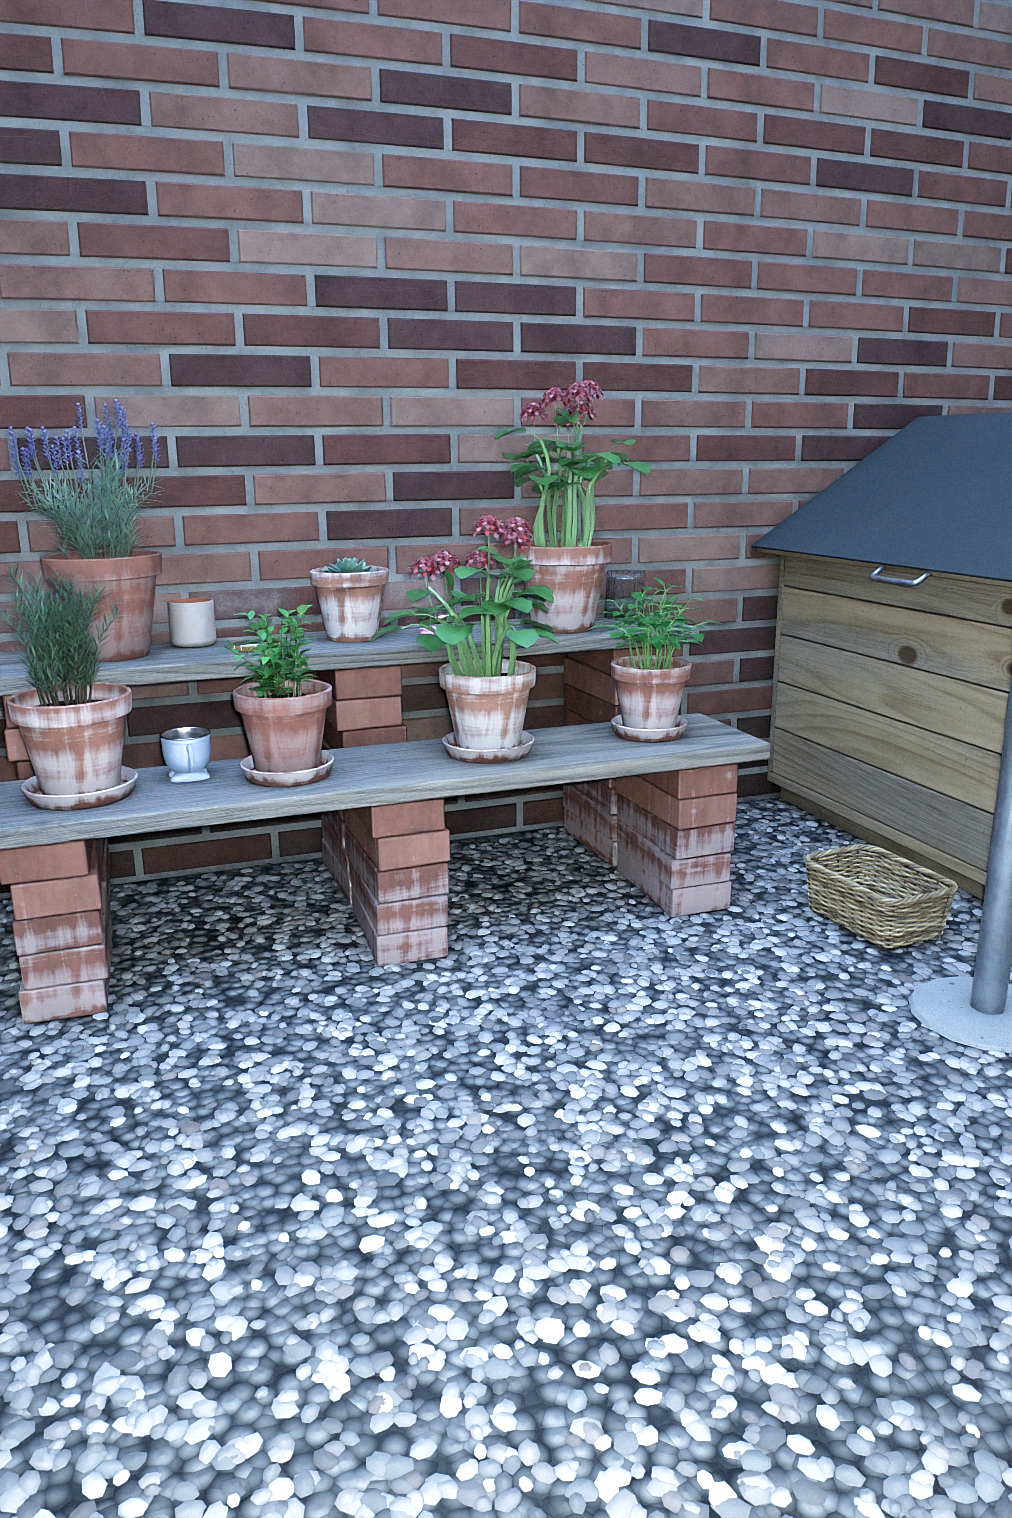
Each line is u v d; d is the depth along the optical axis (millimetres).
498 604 1661
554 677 2231
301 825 2126
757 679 2406
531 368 2045
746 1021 1513
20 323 1730
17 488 1794
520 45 1884
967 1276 1022
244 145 1776
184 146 1745
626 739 1854
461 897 1947
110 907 1920
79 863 1479
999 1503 792
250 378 1875
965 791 1871
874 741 2095
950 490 1989
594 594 1952
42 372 1761
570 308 2041
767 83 2057
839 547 2058
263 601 1984
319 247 1859
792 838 2233
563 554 1885
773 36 2041
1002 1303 988
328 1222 1114
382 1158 1216
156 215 1761
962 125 2226
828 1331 961
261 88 1761
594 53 1932
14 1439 855
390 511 2023
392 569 2057
